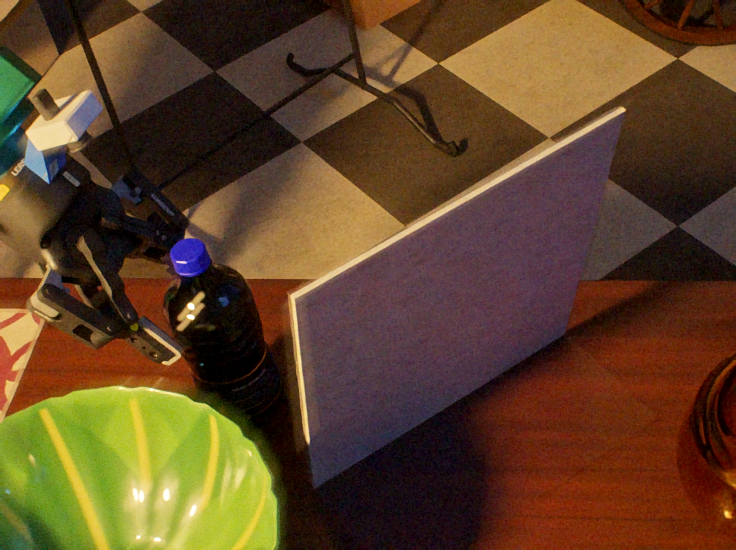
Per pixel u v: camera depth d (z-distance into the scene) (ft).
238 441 2.799
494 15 8.386
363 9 8.367
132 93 8.450
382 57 8.269
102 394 2.942
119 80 8.574
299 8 8.792
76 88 8.597
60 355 3.491
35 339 3.543
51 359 3.486
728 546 2.780
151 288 3.607
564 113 7.627
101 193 3.036
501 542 2.885
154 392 2.911
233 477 2.871
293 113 8.030
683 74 7.699
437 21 8.438
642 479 2.934
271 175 7.671
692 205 6.959
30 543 2.965
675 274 6.650
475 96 7.860
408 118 7.617
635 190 7.105
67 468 3.006
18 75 2.760
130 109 8.336
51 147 2.748
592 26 8.149
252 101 8.179
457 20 8.411
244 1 8.960
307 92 8.149
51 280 2.885
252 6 8.902
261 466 2.729
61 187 2.872
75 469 3.008
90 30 9.044
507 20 8.328
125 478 3.015
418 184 7.414
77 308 2.865
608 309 3.290
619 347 3.202
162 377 3.379
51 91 8.624
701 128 7.356
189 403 2.875
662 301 3.279
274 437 3.188
